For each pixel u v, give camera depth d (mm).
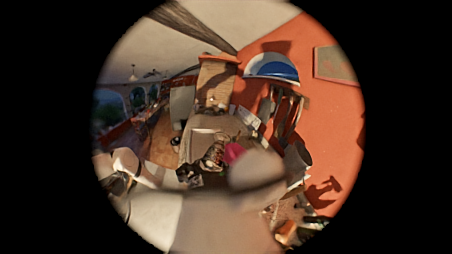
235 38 361
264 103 503
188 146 412
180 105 1194
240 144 543
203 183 53
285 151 328
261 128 660
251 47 474
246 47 576
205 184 51
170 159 1054
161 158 935
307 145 184
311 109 150
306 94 161
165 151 1152
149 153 784
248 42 414
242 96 975
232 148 475
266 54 367
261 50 357
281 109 427
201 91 1129
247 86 838
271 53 286
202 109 1096
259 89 641
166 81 3793
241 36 280
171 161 1027
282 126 369
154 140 1208
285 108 387
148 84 1588
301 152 202
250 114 820
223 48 662
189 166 130
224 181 63
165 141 1396
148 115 945
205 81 1051
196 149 445
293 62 128
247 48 568
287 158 202
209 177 66
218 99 1299
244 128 808
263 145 597
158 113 2597
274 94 470
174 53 495
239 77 1010
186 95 1156
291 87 278
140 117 693
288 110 328
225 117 970
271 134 538
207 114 958
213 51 962
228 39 411
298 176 87
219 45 538
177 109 1198
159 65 638
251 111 807
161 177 200
